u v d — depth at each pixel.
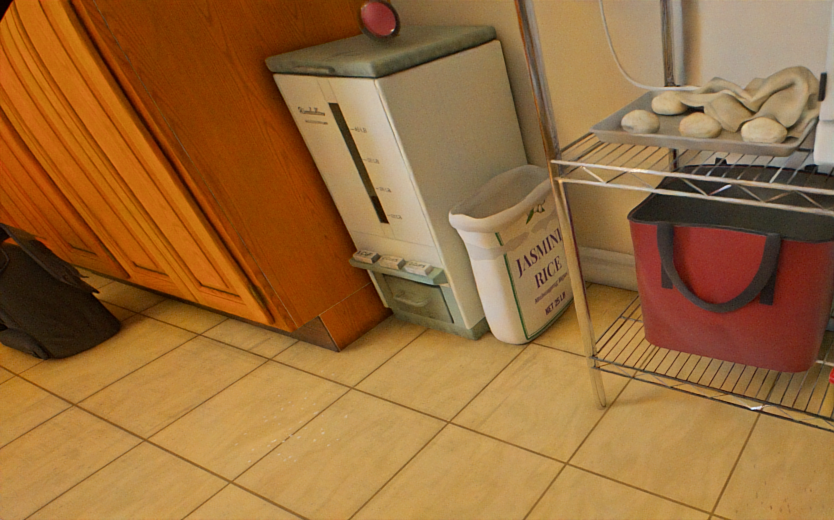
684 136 0.830
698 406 1.161
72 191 1.263
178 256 1.244
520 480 1.041
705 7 1.015
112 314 1.522
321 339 1.388
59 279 1.353
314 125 1.125
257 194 1.137
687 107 0.930
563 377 1.262
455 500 1.015
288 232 1.211
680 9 1.036
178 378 1.357
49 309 1.393
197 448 1.164
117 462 1.148
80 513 1.050
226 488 1.074
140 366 1.406
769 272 0.841
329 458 1.117
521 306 1.295
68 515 1.048
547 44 1.193
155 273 1.366
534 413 1.178
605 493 1.005
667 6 1.004
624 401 1.187
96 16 0.863
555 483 1.030
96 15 0.863
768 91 0.836
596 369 1.088
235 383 1.327
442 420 1.180
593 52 1.160
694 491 0.995
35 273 1.355
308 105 1.095
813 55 0.989
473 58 1.158
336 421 1.200
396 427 1.173
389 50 1.039
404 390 1.265
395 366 1.336
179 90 0.984
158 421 1.239
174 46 0.963
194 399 1.290
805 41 0.981
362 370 1.333
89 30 0.877
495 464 1.075
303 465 1.107
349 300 1.385
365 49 1.064
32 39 0.934
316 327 1.357
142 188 1.098
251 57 1.070
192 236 1.142
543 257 1.312
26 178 1.330
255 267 1.167
